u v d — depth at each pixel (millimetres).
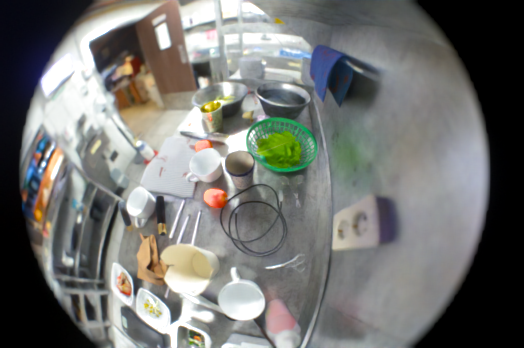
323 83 266
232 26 404
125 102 2676
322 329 118
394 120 117
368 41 117
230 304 224
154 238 316
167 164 478
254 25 393
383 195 138
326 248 252
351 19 101
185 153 502
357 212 159
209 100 676
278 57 1527
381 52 98
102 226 829
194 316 205
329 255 242
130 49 1517
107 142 910
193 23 1283
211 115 449
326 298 176
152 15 538
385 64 102
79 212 540
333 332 89
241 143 525
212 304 224
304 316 189
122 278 197
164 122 2064
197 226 353
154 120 2152
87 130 689
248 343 134
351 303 107
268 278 283
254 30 419
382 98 137
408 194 89
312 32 298
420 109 62
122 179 1248
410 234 69
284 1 109
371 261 118
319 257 267
